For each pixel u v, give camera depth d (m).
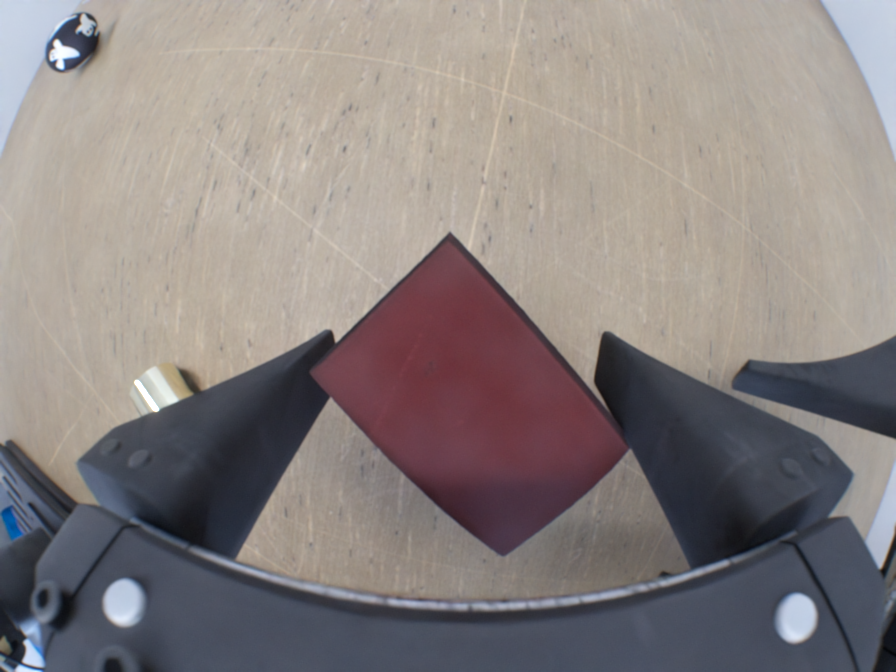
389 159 0.130
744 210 0.130
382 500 0.135
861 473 0.135
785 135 0.127
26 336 0.135
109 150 0.130
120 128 0.130
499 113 0.129
